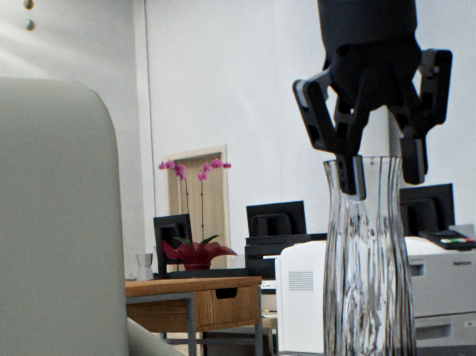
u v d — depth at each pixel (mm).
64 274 393
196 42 12047
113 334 405
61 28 12465
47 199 389
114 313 405
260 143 11336
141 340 442
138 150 13068
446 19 9284
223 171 11839
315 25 9282
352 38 897
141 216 13126
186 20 12157
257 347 4708
